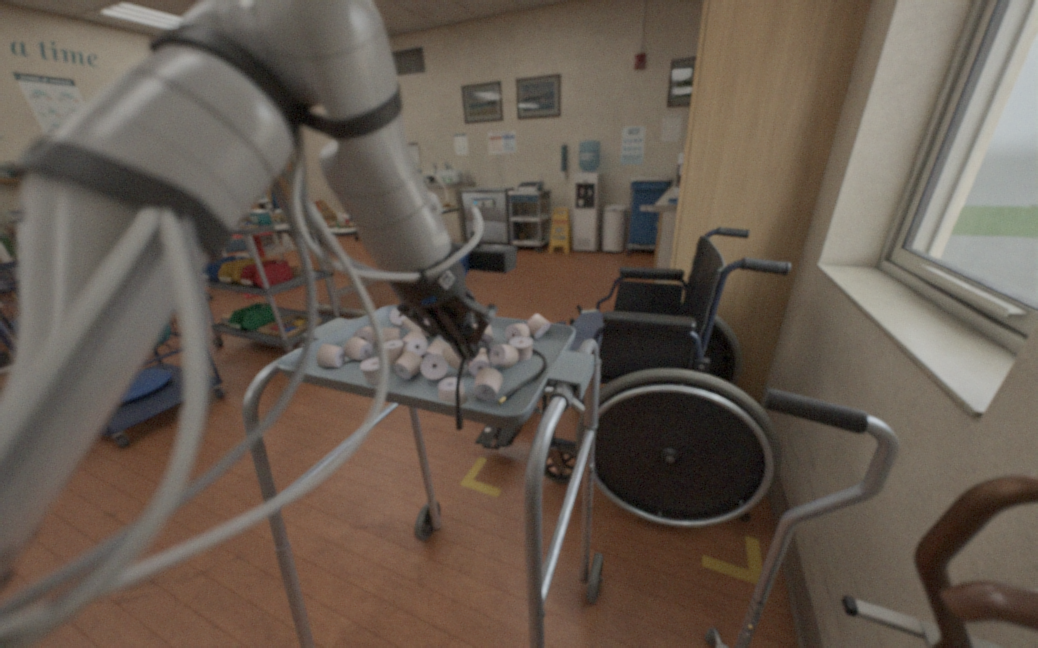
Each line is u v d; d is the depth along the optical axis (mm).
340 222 2882
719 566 1137
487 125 5196
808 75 1227
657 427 1128
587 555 1017
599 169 4862
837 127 1248
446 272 351
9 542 142
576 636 983
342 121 232
